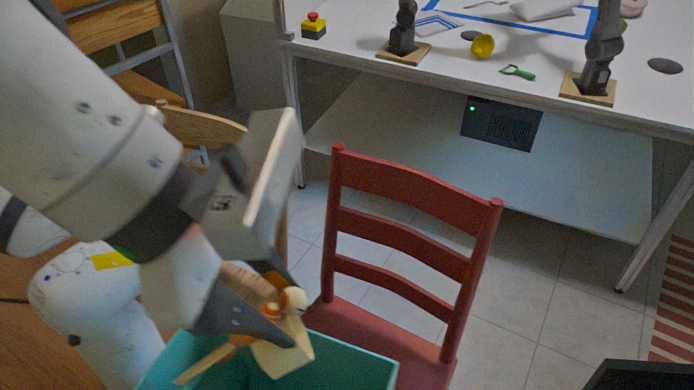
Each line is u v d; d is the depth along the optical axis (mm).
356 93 2387
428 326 1683
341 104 2314
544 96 1417
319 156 2392
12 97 201
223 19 2364
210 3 2469
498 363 1579
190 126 1100
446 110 2267
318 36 1693
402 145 2070
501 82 1477
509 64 1548
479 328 1675
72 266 539
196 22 2430
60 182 220
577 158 1994
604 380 885
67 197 225
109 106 230
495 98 1500
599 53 1313
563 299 1759
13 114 202
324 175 2285
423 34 1705
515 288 1797
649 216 1744
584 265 1874
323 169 2317
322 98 2789
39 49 209
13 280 916
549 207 1783
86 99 221
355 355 486
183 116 1086
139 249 257
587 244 1952
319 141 2097
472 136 2093
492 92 1491
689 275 1831
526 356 1596
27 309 868
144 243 254
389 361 468
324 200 2158
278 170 242
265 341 341
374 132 2143
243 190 223
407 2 1469
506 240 1973
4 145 206
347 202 2147
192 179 270
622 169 1939
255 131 257
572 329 1669
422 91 2394
